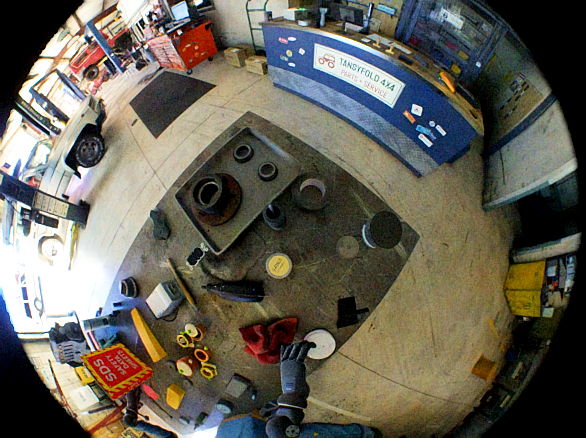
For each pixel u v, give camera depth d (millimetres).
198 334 453
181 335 436
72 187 1912
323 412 940
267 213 432
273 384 416
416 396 834
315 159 598
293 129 1646
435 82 626
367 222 498
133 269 535
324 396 1010
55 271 1416
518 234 1112
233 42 2008
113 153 1871
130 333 460
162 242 557
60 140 811
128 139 1891
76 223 1499
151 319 483
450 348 963
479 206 1332
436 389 794
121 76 3350
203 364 425
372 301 475
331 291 493
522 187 566
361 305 475
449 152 921
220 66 2126
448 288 1169
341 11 592
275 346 408
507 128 824
